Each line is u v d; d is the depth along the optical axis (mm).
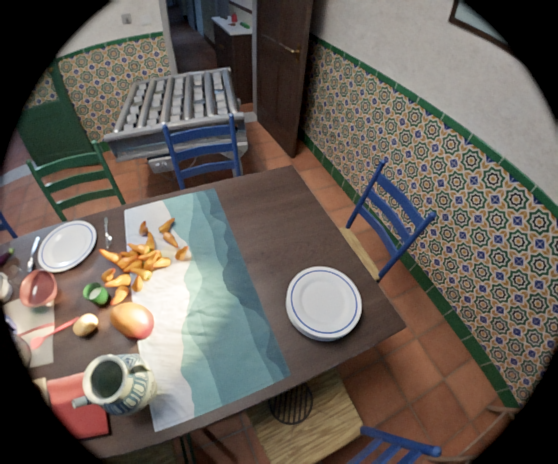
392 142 1709
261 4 2083
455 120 1249
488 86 1035
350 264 1047
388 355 1540
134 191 2250
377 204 1313
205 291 929
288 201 1247
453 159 1332
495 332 1350
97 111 2256
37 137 2042
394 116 1619
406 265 1938
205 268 987
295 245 1086
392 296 1795
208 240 1069
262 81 2651
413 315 1714
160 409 686
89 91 2089
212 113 1653
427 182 1545
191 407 699
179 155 1416
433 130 1390
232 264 1006
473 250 1374
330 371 1062
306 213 1206
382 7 1387
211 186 1273
